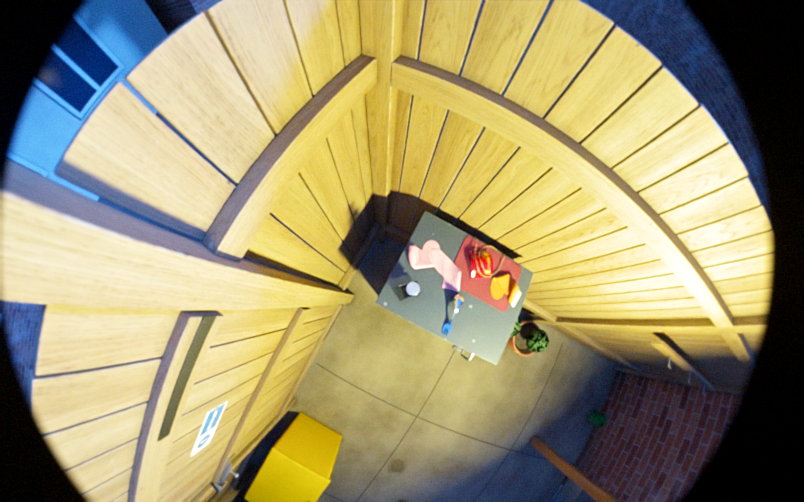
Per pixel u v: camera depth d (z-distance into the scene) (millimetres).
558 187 497
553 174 473
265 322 532
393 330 1751
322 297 882
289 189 468
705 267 284
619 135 277
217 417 446
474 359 1691
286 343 703
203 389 351
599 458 1162
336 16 274
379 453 1486
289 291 542
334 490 1371
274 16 192
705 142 146
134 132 134
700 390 632
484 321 821
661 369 962
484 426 1539
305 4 213
